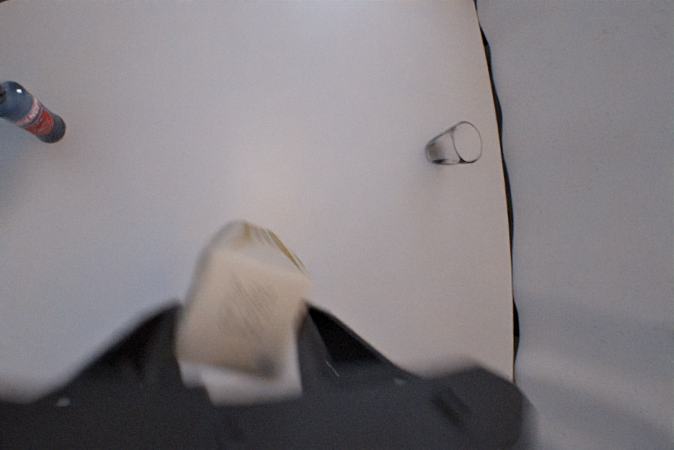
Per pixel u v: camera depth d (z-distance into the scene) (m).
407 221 0.551
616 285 0.467
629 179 0.449
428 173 0.578
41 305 0.314
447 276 0.588
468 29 0.662
